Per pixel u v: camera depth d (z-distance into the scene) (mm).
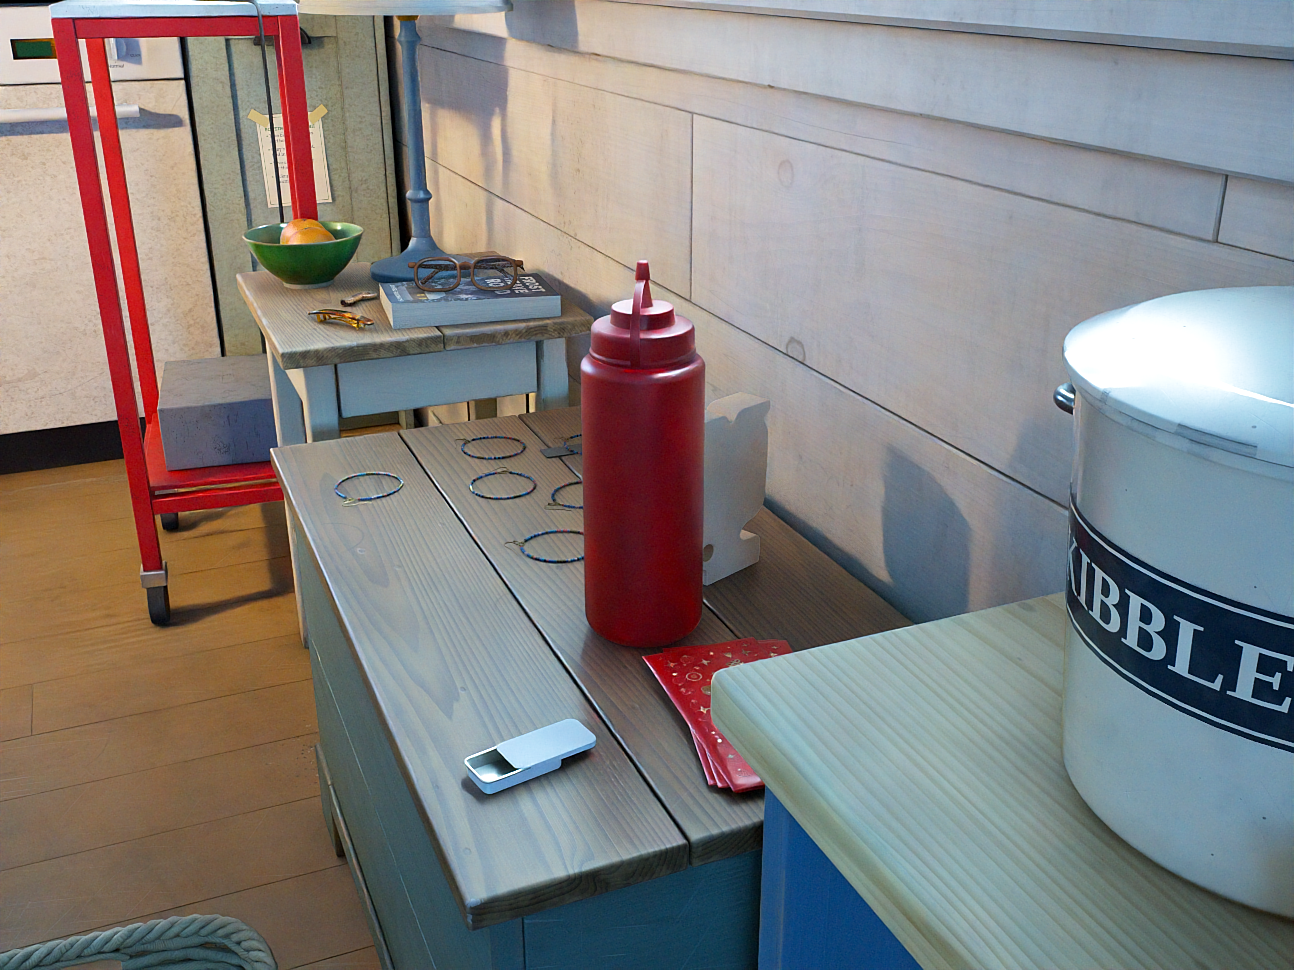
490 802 787
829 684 578
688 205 1352
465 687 910
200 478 1914
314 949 1316
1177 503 406
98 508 2362
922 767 519
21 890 1399
